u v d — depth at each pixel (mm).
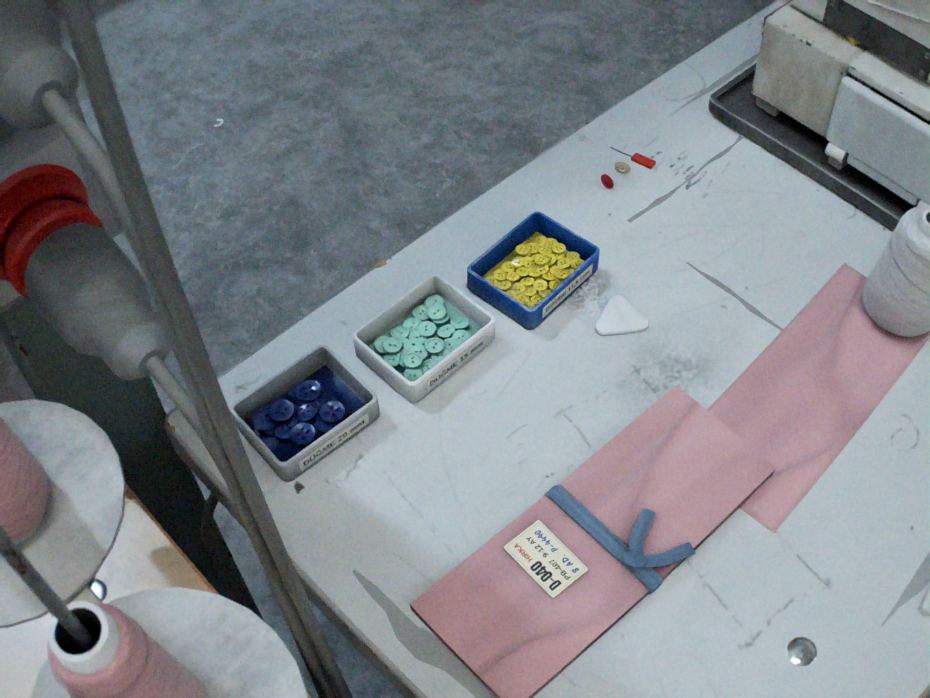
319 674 684
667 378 790
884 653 647
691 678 644
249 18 2382
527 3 2396
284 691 441
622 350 807
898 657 645
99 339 500
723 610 672
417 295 821
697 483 720
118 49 2328
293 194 2000
